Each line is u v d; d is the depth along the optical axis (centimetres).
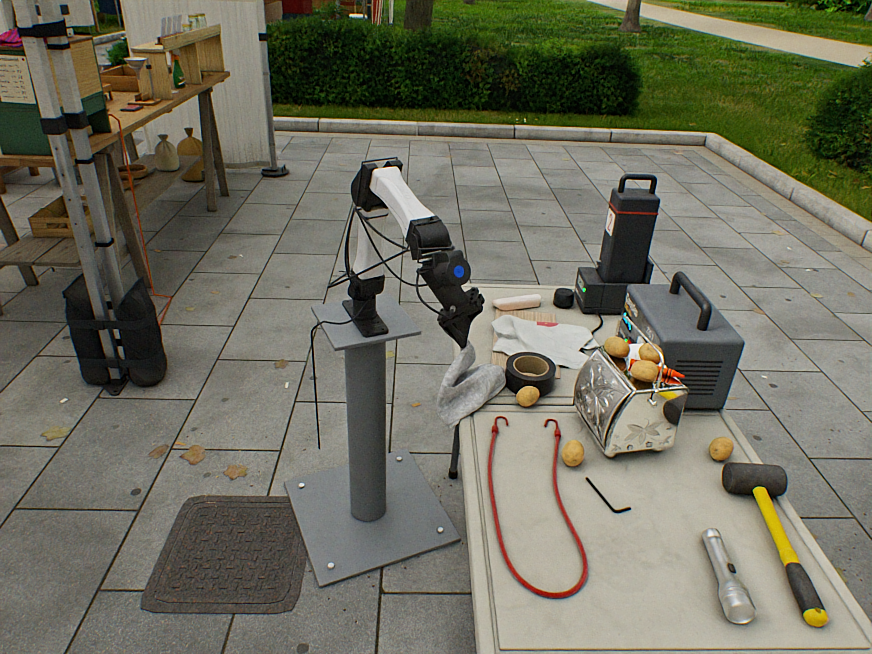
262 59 482.8
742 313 340.4
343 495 210.5
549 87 723.7
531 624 92.4
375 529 198.4
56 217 337.3
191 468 220.3
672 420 121.3
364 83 715.6
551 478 119.4
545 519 110.4
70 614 169.6
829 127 598.4
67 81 209.3
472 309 130.8
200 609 172.4
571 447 120.7
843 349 310.9
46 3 197.6
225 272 358.9
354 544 192.9
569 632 91.5
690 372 133.6
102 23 1511.2
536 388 138.2
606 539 107.0
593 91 725.9
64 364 272.6
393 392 264.9
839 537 204.3
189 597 175.5
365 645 165.5
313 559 187.4
